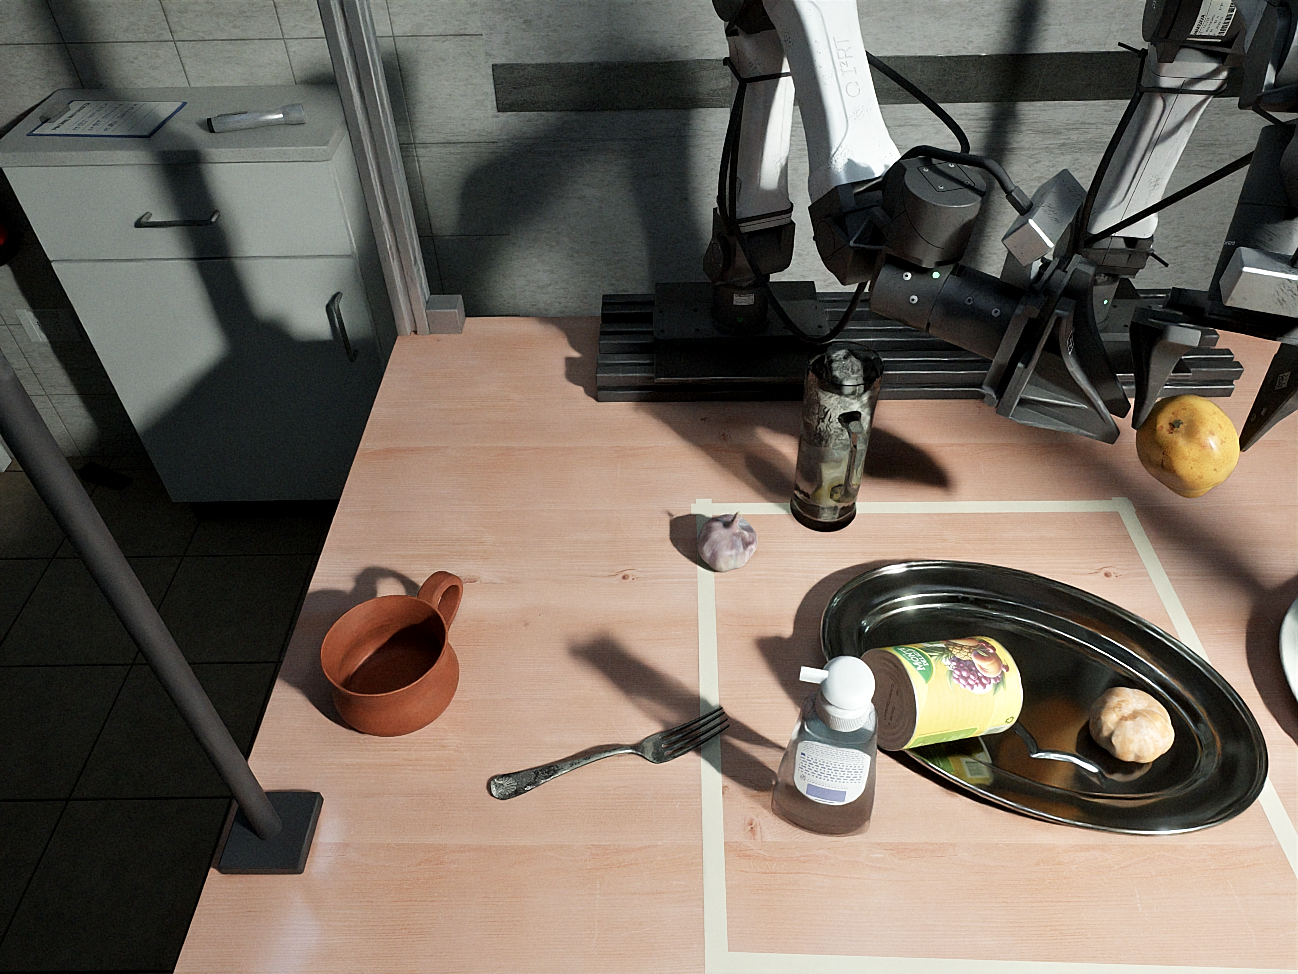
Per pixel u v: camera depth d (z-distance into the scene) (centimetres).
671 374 104.0
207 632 200.9
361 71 96.2
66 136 162.5
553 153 188.0
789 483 97.9
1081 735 75.8
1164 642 80.5
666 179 191.9
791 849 69.7
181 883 161.9
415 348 116.4
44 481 44.8
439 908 67.0
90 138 161.9
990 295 69.4
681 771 74.4
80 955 153.6
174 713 186.5
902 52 175.2
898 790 72.9
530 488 98.0
